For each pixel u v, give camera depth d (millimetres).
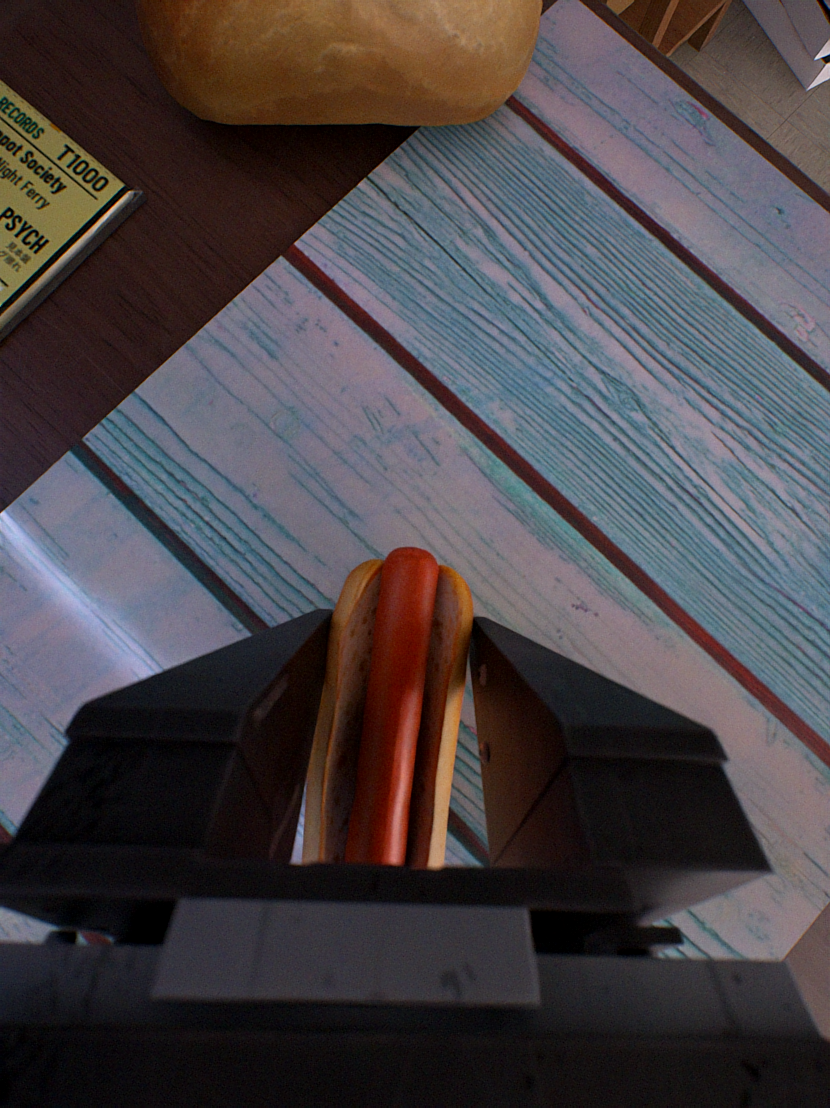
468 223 192
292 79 153
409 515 180
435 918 51
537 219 193
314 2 136
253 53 147
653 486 183
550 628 177
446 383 186
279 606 176
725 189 196
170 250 191
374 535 179
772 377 188
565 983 51
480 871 54
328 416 184
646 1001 51
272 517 179
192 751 66
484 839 169
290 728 101
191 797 61
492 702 119
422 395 185
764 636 178
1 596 175
